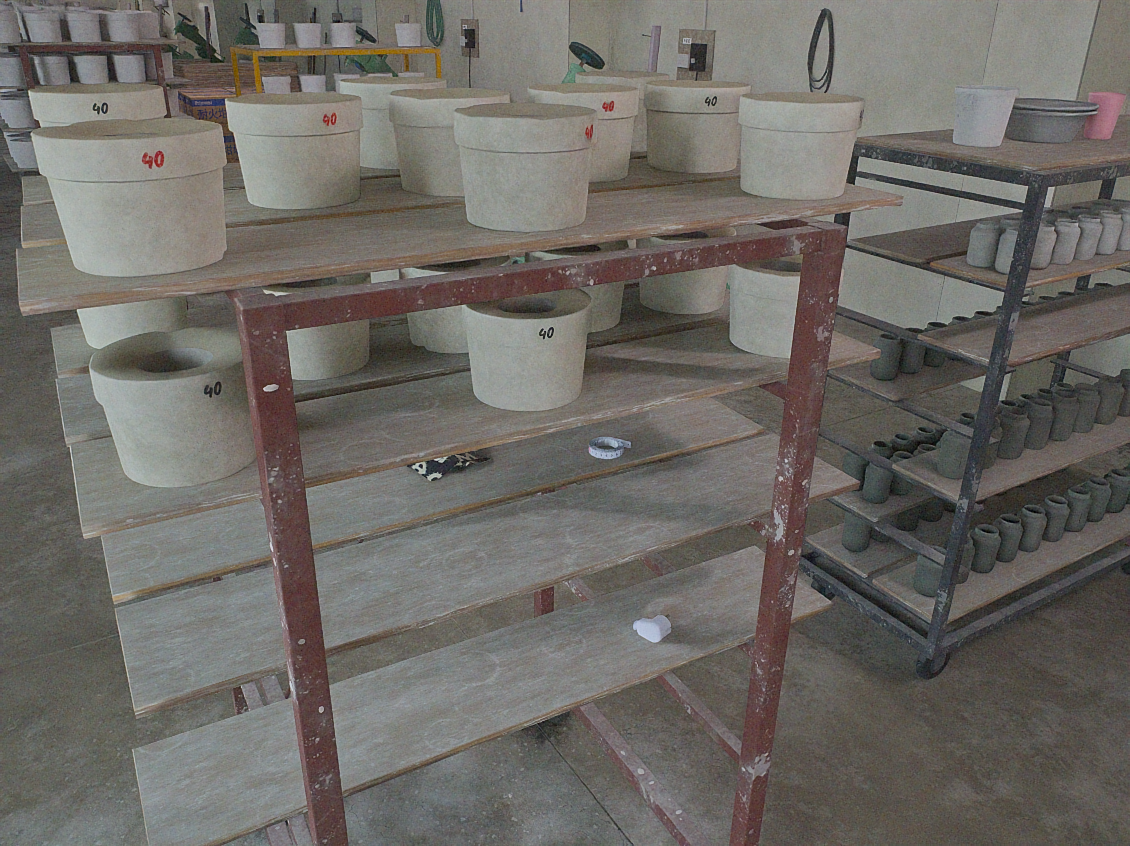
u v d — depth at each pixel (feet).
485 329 3.851
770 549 4.762
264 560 4.385
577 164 3.603
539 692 4.695
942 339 7.561
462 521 4.690
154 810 3.985
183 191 2.948
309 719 3.588
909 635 8.299
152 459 3.279
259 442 3.076
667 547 4.551
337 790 3.796
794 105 4.101
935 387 8.291
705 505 4.869
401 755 4.292
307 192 3.952
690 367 4.511
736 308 4.702
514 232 3.631
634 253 3.570
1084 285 10.435
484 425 3.865
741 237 3.838
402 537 4.543
